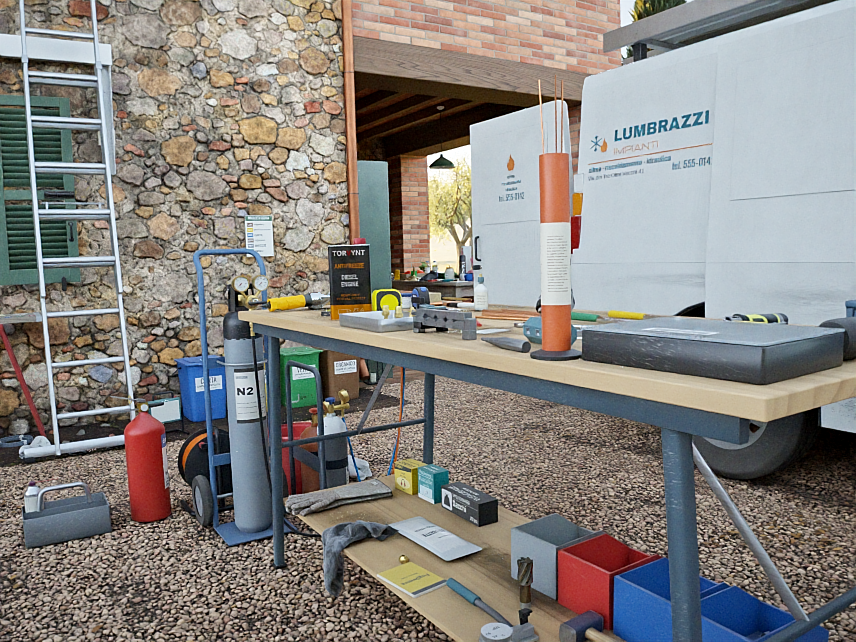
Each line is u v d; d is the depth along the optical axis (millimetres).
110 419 4492
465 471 3253
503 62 5953
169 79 4524
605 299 3466
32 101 3989
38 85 4118
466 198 24269
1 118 3933
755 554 1105
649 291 3227
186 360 4454
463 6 5703
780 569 2118
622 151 3368
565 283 1008
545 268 1013
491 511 1994
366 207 5596
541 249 1018
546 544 1547
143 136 4464
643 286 3254
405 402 4833
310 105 5069
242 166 4823
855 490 2760
